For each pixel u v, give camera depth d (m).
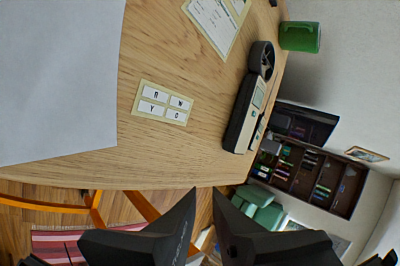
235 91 0.260
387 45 0.241
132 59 0.128
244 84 0.256
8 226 0.476
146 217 0.455
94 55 0.105
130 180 0.161
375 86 0.422
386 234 0.966
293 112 0.625
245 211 2.022
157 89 0.155
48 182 0.101
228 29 0.203
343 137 1.158
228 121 0.270
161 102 0.163
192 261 0.308
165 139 0.182
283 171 2.367
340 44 0.378
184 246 0.076
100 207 0.933
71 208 0.604
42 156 0.094
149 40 0.133
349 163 1.836
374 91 0.449
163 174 0.195
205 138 0.236
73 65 0.096
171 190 1.409
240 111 0.255
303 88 0.785
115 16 0.105
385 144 0.763
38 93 0.082
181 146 0.204
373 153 1.033
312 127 0.690
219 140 0.266
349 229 1.648
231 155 0.316
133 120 0.147
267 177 2.475
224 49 0.209
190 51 0.171
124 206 1.077
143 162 0.168
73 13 0.082
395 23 0.162
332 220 1.876
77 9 0.082
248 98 0.248
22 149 0.082
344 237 1.655
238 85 0.262
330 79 0.580
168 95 0.166
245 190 2.124
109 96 0.123
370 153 1.055
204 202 1.932
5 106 0.066
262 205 1.925
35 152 0.090
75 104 0.105
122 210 1.072
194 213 0.101
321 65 0.533
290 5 0.355
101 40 0.105
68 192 0.757
